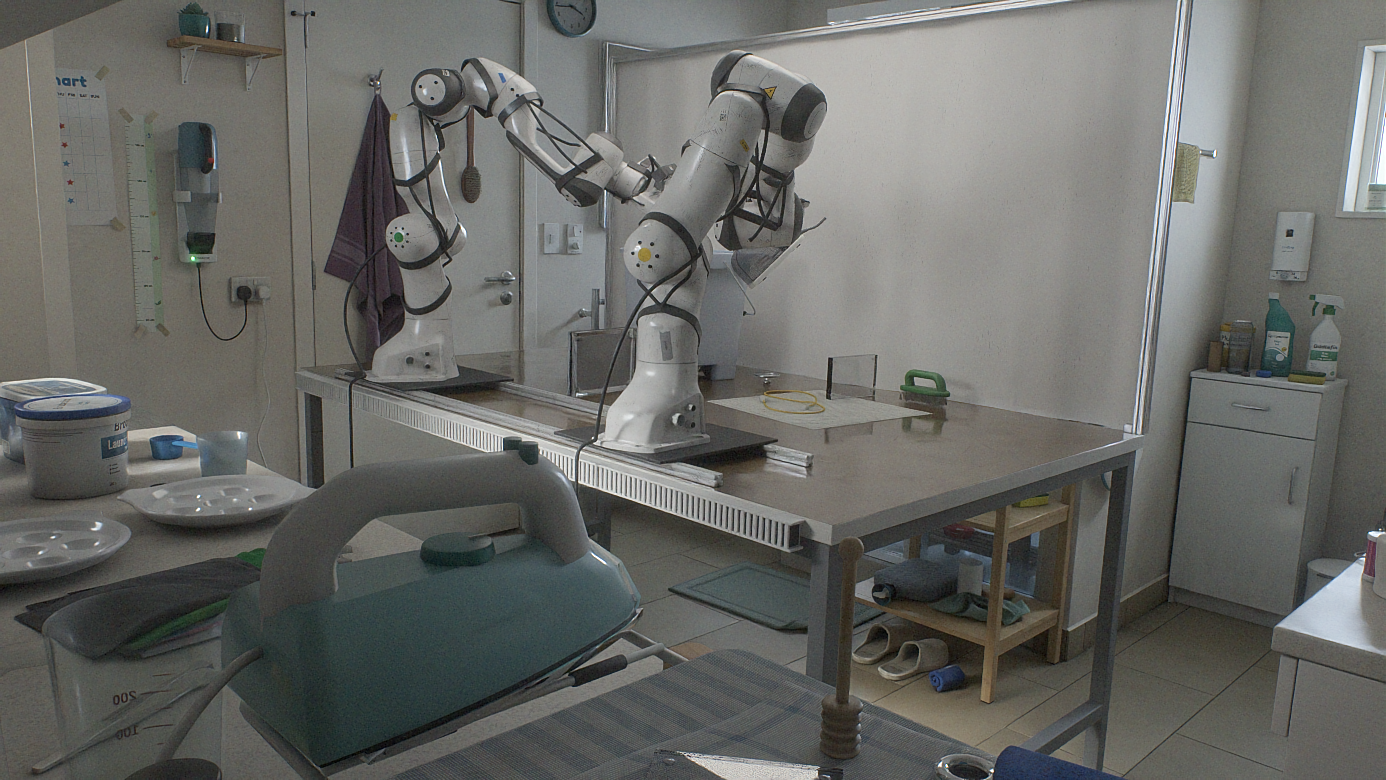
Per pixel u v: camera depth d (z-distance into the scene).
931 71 2.479
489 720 0.698
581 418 2.153
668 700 0.559
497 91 2.334
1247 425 3.256
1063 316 2.290
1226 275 3.504
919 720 2.609
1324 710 1.150
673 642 3.042
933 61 2.472
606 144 2.358
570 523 0.612
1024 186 2.334
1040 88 2.285
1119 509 2.185
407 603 0.520
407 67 3.471
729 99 1.715
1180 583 3.453
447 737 0.674
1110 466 2.100
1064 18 2.230
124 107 2.885
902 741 0.520
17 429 1.321
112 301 2.933
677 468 1.688
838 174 2.698
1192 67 3.047
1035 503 2.861
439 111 2.310
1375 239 3.200
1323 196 3.289
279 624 0.491
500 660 0.558
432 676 0.521
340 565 0.554
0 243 1.872
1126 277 2.189
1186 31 2.033
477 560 0.564
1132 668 2.961
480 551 0.566
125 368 2.982
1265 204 3.410
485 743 0.508
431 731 0.520
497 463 0.577
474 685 0.543
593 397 2.407
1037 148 2.304
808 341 2.834
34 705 0.699
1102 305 2.233
